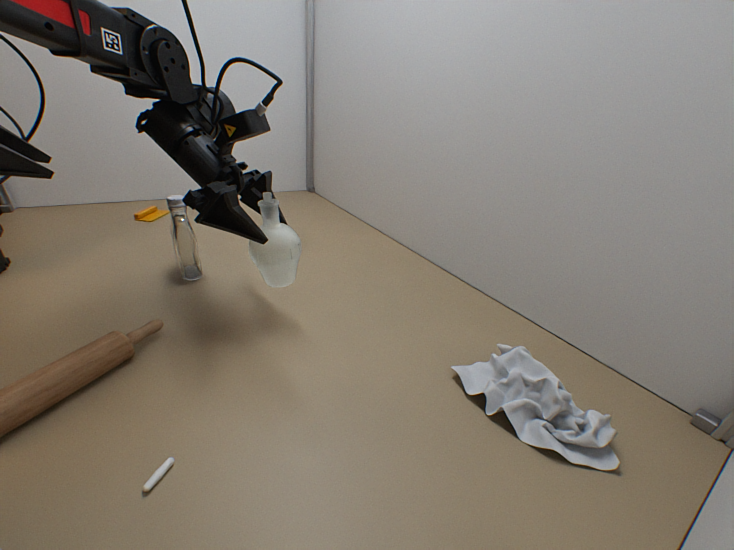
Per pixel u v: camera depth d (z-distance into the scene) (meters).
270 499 0.295
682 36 0.368
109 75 0.347
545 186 0.519
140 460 0.316
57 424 0.342
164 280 0.603
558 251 0.522
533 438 0.367
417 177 0.759
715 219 0.373
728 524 0.237
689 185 0.384
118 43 0.314
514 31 0.514
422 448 0.350
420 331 0.531
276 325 0.513
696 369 0.412
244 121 0.368
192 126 0.398
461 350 0.498
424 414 0.389
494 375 0.450
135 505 0.283
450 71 0.627
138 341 0.432
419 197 0.766
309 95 1.099
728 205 0.363
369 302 0.595
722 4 0.342
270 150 1.127
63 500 0.283
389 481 0.317
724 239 0.370
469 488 0.318
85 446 0.324
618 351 0.480
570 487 0.328
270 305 0.560
